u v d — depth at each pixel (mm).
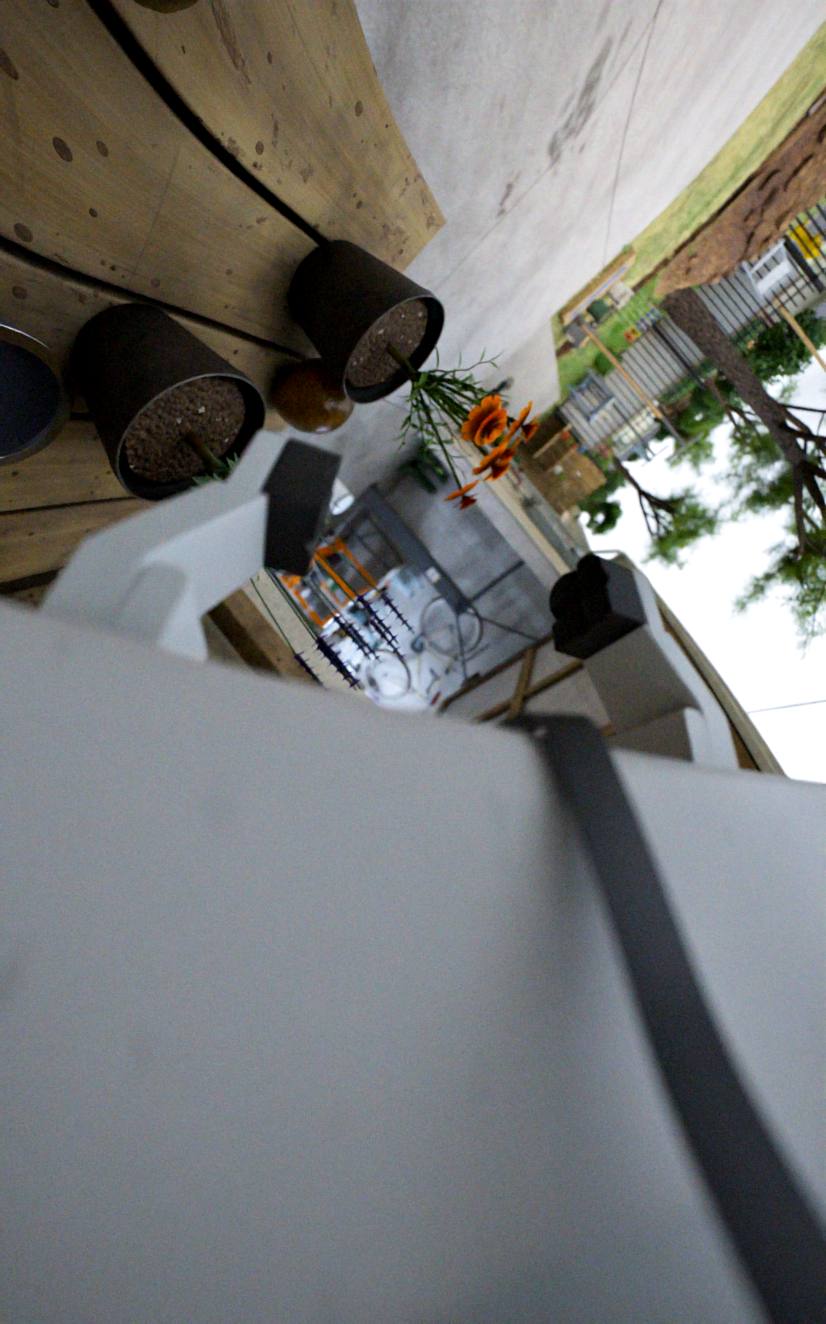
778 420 4137
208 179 173
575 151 1292
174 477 261
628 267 2577
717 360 4294
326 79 168
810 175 2916
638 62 1153
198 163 164
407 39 725
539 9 850
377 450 2888
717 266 3375
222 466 228
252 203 199
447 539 4008
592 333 3043
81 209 151
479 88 889
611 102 1201
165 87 211
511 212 1426
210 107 151
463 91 871
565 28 920
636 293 3483
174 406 208
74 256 163
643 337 5422
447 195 1163
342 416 364
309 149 190
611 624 73
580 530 13649
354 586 4620
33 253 161
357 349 280
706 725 62
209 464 234
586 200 1624
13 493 249
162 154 153
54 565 347
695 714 62
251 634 506
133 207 163
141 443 212
